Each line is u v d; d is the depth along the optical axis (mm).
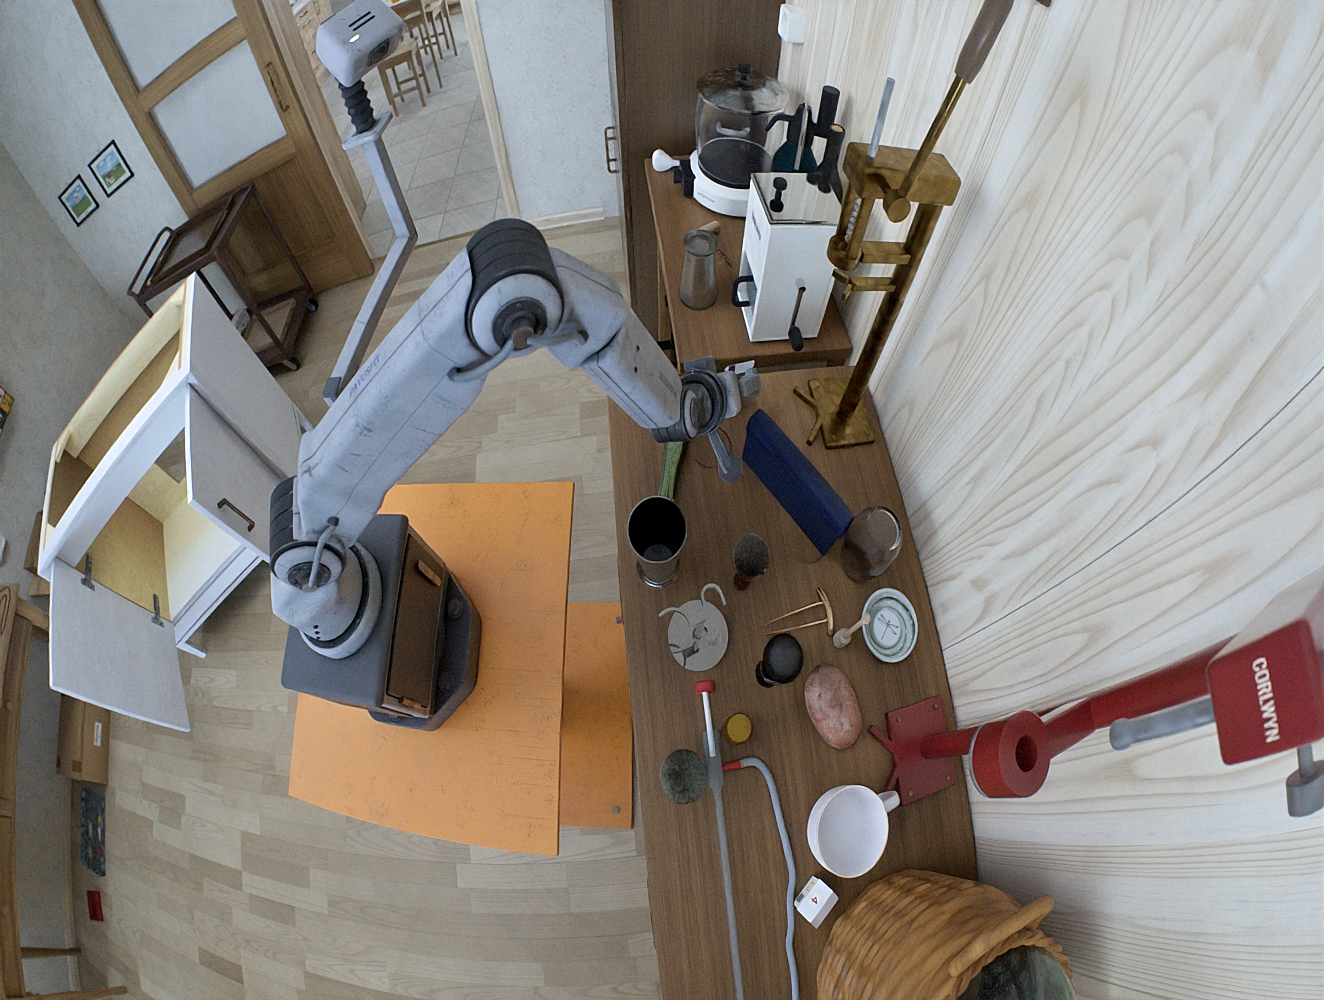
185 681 1416
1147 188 230
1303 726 62
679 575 714
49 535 731
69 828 1008
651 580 704
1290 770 112
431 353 294
